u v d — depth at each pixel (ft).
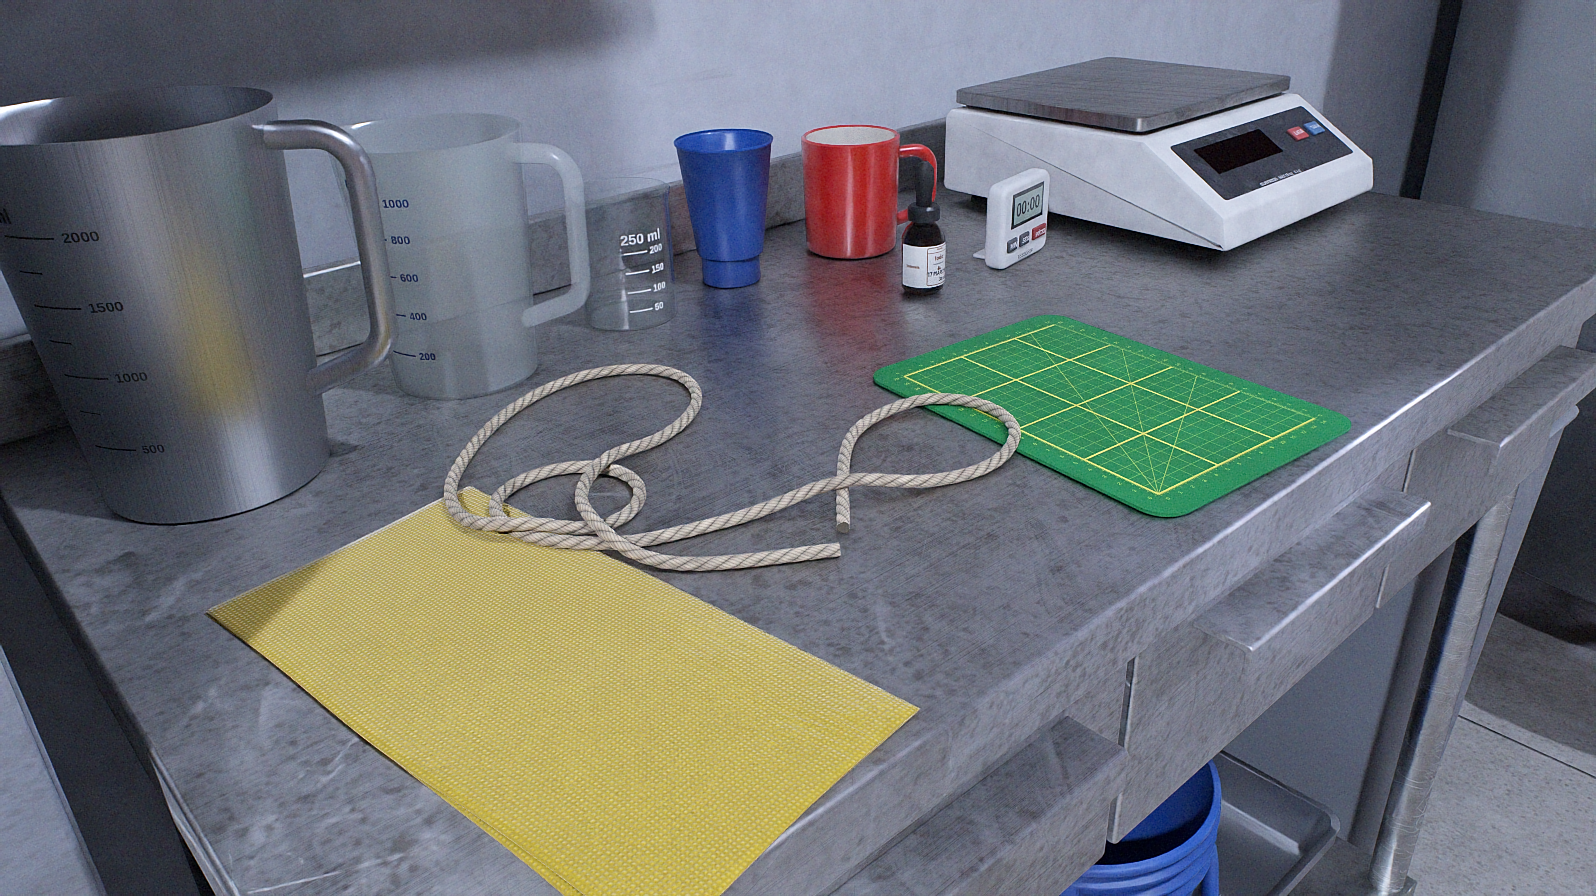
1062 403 2.303
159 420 1.896
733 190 2.859
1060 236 3.318
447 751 1.455
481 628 1.687
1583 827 5.055
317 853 1.321
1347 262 3.035
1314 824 4.346
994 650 1.615
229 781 1.431
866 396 2.384
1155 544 1.846
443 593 1.772
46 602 2.564
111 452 1.934
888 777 1.426
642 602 1.733
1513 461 3.077
